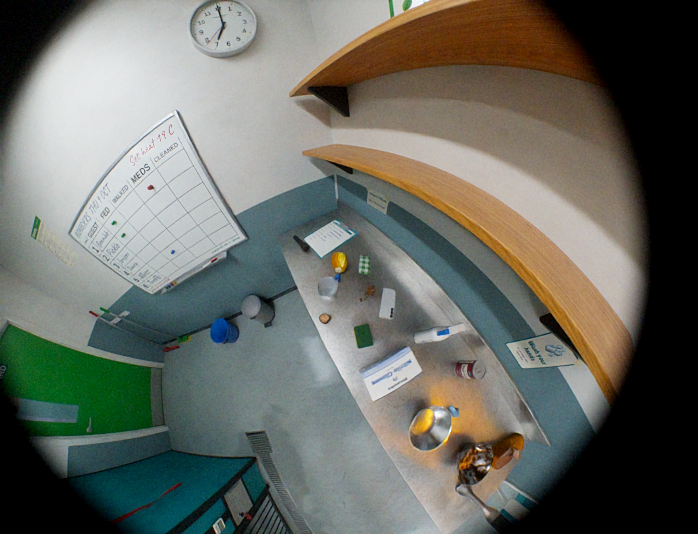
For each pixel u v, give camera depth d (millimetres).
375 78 242
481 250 229
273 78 343
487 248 208
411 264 557
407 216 495
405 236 554
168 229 554
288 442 523
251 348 1225
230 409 738
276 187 760
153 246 542
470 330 279
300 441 529
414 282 562
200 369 1033
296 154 672
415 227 477
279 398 845
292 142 615
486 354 192
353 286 633
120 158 198
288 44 229
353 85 327
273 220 904
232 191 651
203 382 922
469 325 285
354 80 279
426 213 398
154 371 808
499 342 156
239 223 798
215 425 576
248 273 1122
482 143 123
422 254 490
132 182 298
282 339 1266
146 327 802
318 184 867
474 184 193
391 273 628
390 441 162
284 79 362
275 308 1525
